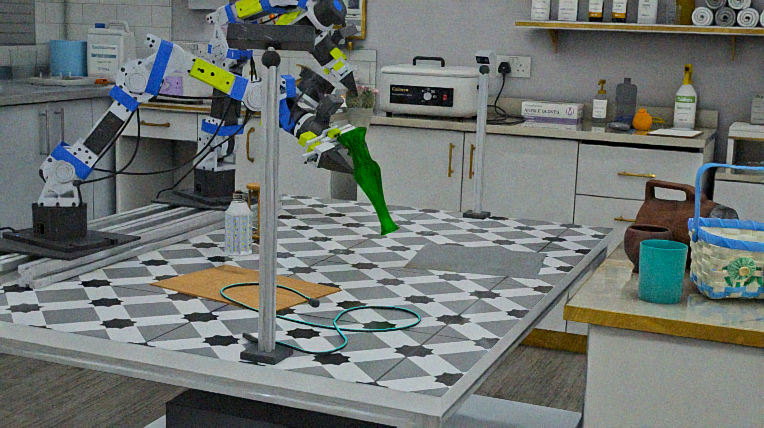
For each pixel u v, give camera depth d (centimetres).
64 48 485.1
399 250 234.0
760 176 366.6
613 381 175.9
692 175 370.4
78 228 209.5
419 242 243.1
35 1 498.2
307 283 201.1
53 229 205.7
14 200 412.6
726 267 176.8
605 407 177.1
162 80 208.4
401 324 177.4
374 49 460.2
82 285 195.4
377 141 414.0
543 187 391.5
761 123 393.8
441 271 215.8
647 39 415.8
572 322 395.5
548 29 411.2
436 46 449.3
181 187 506.9
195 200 260.3
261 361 155.2
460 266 220.2
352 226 259.1
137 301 186.0
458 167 402.9
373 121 411.1
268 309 155.6
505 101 438.3
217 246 231.8
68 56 485.9
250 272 208.1
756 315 172.1
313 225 258.7
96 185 459.9
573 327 395.7
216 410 210.2
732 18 381.6
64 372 361.5
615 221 383.3
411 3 450.5
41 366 366.8
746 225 189.1
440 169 405.8
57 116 431.3
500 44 438.6
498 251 235.9
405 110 413.5
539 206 393.2
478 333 173.8
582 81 428.1
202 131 260.6
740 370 167.7
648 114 389.3
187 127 448.9
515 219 275.7
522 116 423.3
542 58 432.8
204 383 159.9
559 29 428.3
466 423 267.8
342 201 293.7
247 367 155.1
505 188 397.1
